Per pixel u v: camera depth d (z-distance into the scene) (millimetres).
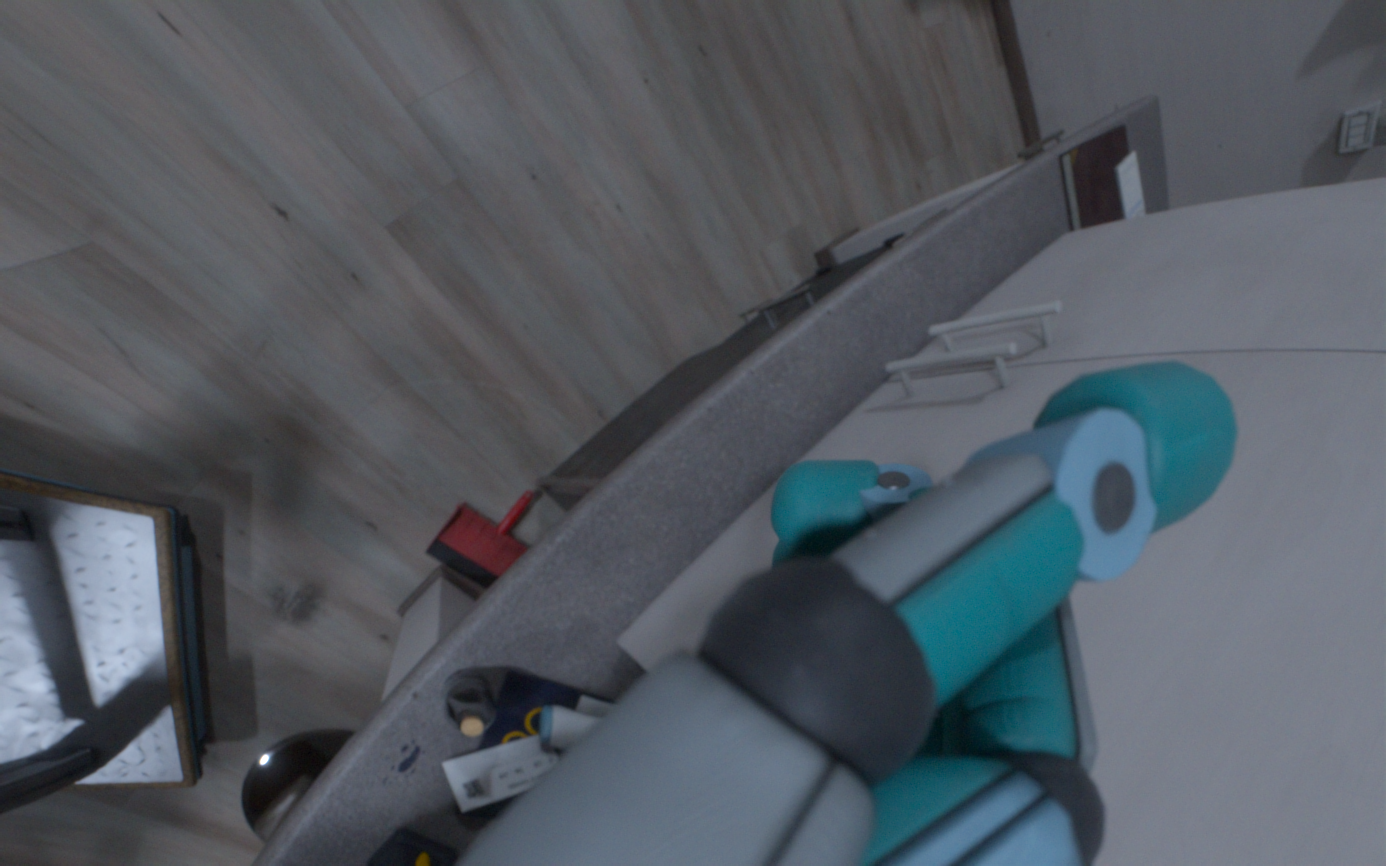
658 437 452
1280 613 195
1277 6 919
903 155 1315
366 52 606
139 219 548
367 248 717
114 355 572
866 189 1298
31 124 502
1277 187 1229
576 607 458
